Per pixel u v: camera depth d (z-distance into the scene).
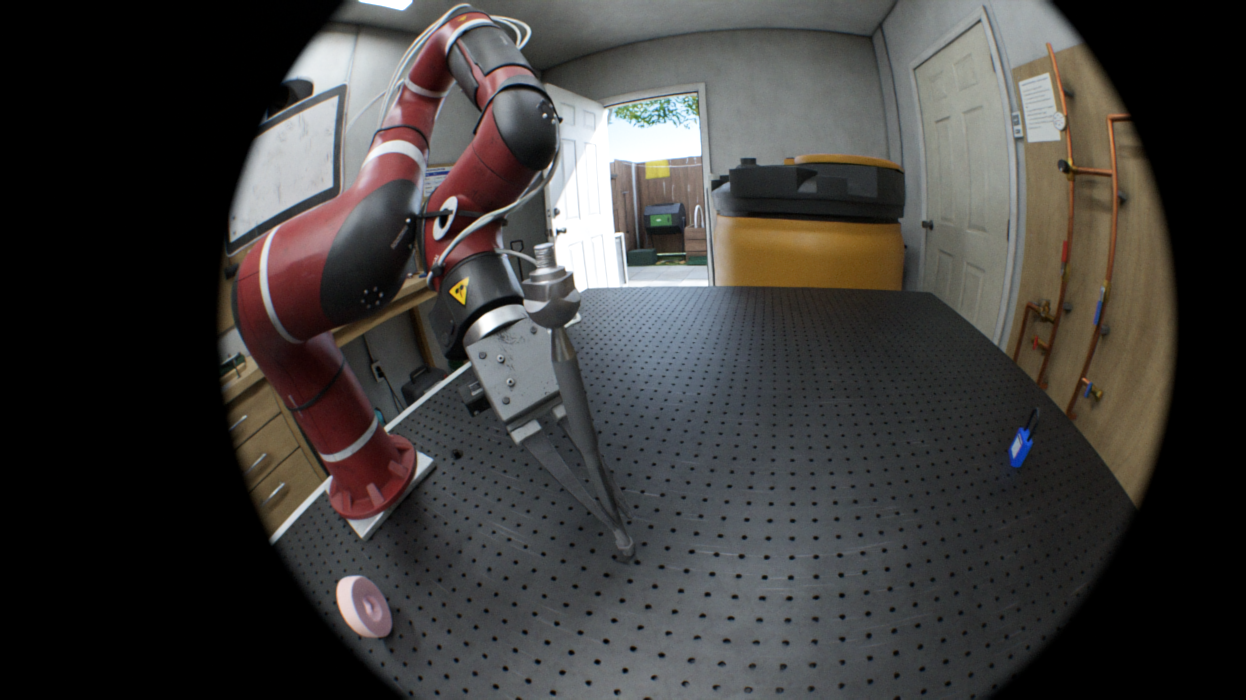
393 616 0.122
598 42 2.135
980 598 0.144
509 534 0.287
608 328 0.877
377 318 0.941
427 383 1.390
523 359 0.250
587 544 0.291
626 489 0.375
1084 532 0.120
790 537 0.294
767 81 2.256
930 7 0.852
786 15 1.753
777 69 2.191
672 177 5.694
